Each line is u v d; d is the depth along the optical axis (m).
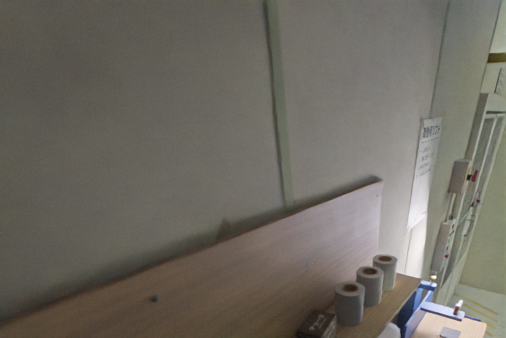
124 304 0.377
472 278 3.923
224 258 0.490
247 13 0.408
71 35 0.275
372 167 0.868
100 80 0.302
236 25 0.401
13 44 0.248
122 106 0.324
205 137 0.414
